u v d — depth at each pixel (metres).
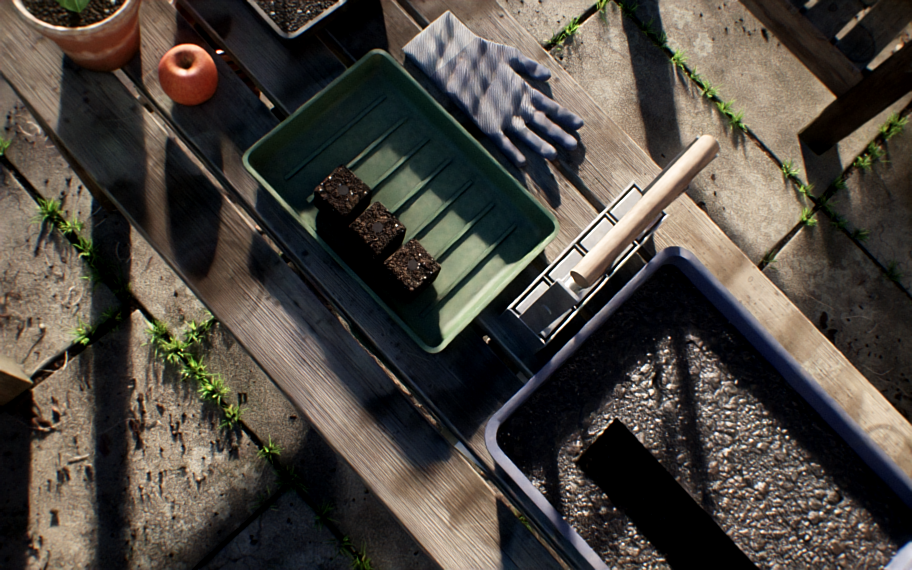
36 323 1.426
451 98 0.977
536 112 0.992
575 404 0.844
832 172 1.792
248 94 0.944
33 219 1.471
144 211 0.886
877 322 1.710
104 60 0.889
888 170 1.818
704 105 1.781
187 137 0.919
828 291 1.710
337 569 1.403
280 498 1.418
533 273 0.944
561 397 0.844
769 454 0.865
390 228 0.876
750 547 0.836
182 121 0.921
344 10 0.974
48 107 0.899
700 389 0.872
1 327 1.414
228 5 0.968
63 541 1.344
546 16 1.770
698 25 1.834
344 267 0.877
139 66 0.930
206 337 1.470
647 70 1.779
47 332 1.425
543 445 0.828
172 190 0.897
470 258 0.934
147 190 0.893
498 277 0.931
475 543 0.854
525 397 0.817
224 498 1.403
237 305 0.877
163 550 1.365
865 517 0.865
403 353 0.894
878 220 1.779
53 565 1.332
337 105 0.955
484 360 0.908
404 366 0.891
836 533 0.855
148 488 1.387
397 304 0.905
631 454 0.887
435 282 0.919
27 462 1.366
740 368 0.887
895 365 1.691
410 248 0.874
